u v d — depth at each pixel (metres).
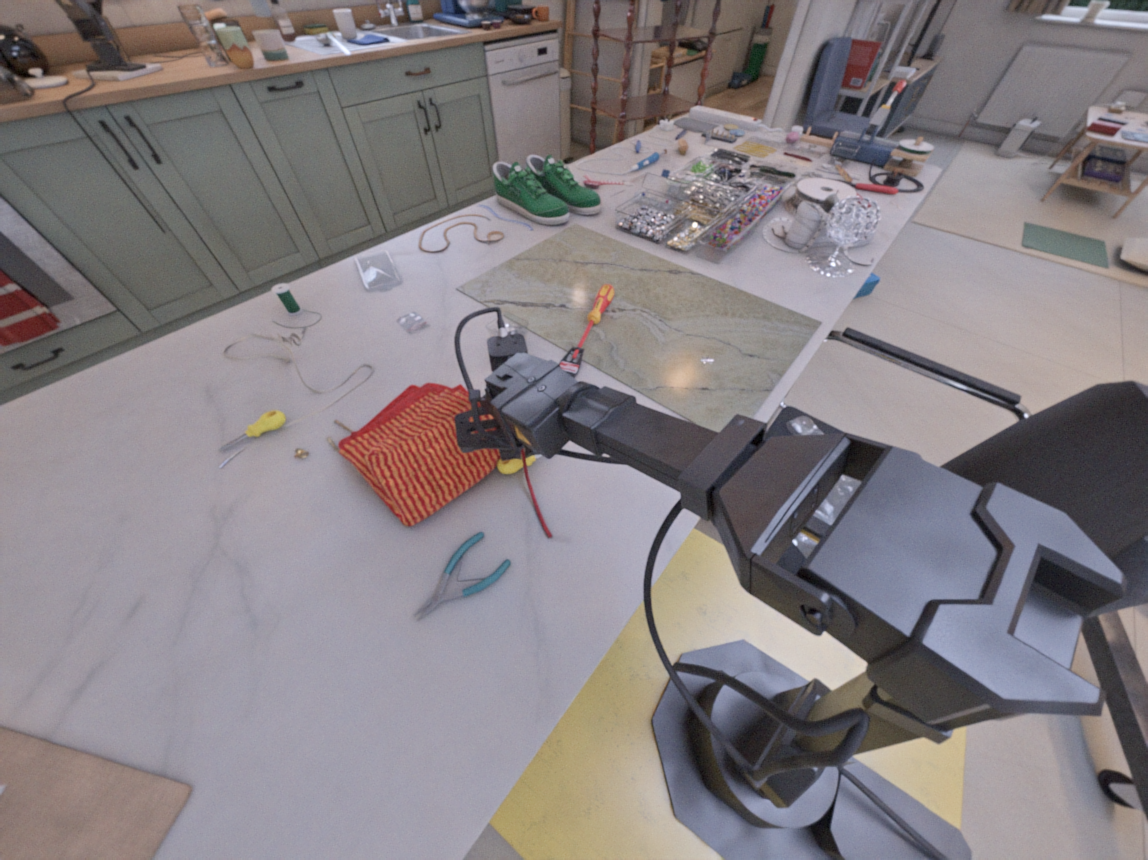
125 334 1.690
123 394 0.691
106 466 0.601
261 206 1.828
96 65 1.468
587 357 0.765
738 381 0.731
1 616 0.472
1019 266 2.488
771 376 0.740
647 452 0.249
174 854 0.355
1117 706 0.976
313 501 0.571
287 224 1.932
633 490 0.590
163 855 0.354
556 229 1.088
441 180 2.412
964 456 0.897
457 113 2.293
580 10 3.089
